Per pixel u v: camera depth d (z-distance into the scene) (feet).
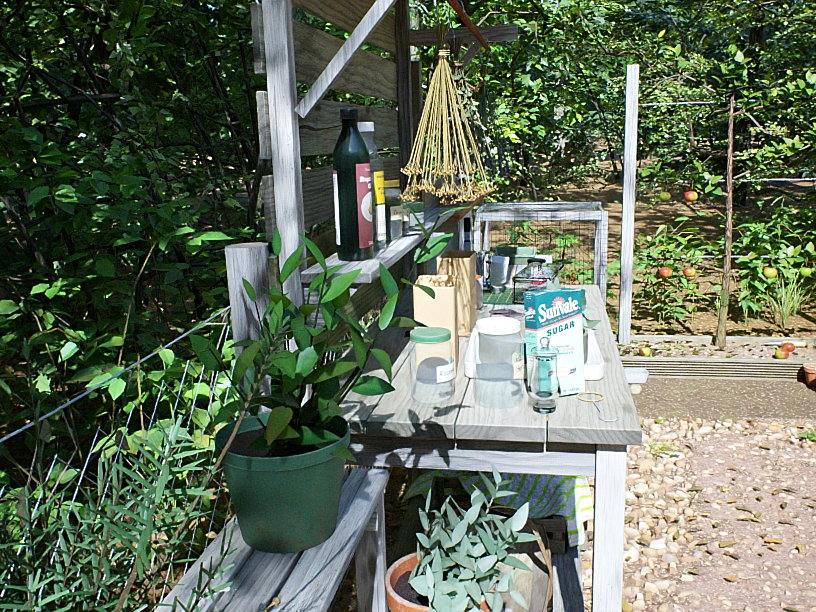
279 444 3.060
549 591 4.989
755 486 8.904
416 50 27.963
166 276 8.558
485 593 3.223
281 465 2.931
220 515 7.133
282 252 3.971
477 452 4.035
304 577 2.915
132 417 8.794
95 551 1.425
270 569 2.977
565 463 3.961
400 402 4.220
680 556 7.572
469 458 4.050
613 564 3.998
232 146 20.863
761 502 8.520
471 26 5.320
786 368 12.488
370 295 6.047
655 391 12.206
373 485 3.669
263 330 3.050
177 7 14.945
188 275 11.657
